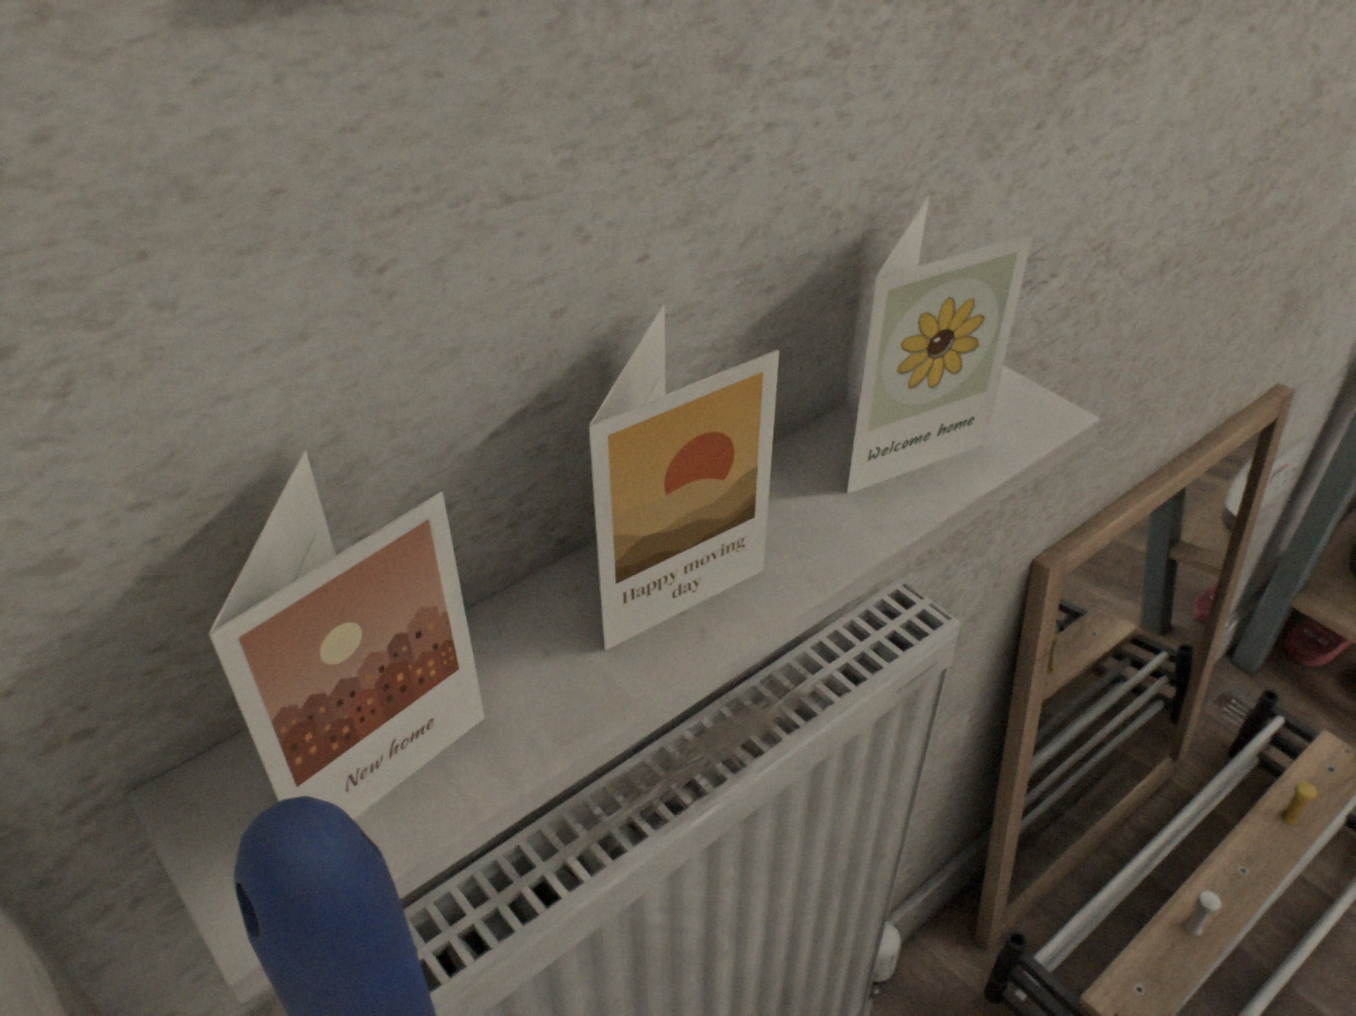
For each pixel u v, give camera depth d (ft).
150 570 1.546
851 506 2.216
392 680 1.608
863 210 2.156
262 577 1.452
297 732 1.507
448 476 1.816
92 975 1.886
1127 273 3.054
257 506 1.606
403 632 1.577
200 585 1.613
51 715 1.565
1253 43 2.830
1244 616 6.126
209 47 1.243
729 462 1.844
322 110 1.364
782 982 3.370
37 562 1.432
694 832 2.363
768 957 3.133
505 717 1.831
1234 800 5.603
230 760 1.768
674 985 2.796
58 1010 1.560
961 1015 4.806
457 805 1.707
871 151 2.079
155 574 1.555
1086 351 3.145
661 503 1.802
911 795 3.235
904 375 2.107
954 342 2.117
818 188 2.036
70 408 1.355
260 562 1.444
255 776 1.746
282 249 1.425
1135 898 5.209
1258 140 3.152
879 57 1.959
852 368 2.419
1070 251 2.779
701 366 2.086
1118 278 3.034
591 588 2.049
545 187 1.640
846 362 2.392
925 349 2.092
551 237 1.696
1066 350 3.059
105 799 1.706
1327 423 5.311
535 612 2.004
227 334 1.437
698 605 2.017
